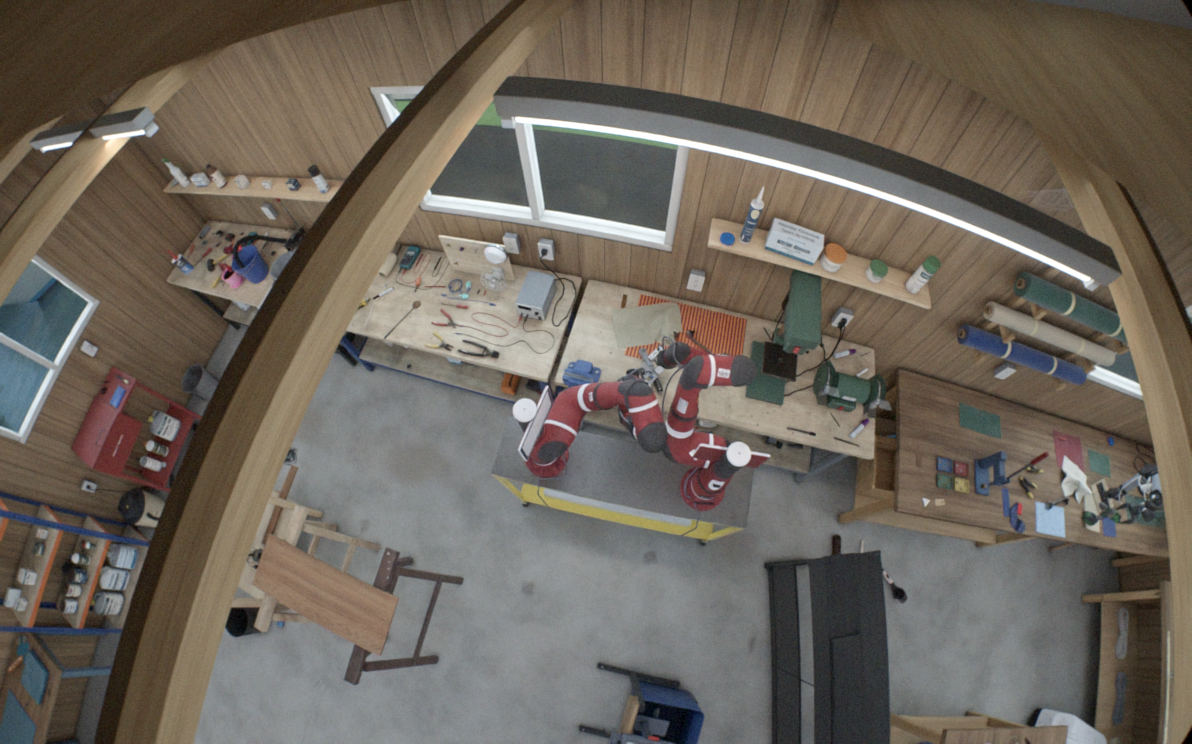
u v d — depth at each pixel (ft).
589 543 9.020
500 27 2.617
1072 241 1.724
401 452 9.942
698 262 6.994
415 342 7.770
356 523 9.226
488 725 7.403
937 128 3.663
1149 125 0.487
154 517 8.468
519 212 7.284
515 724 7.420
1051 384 6.326
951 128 3.584
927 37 1.512
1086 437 6.724
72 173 2.923
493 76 2.774
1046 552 8.028
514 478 6.635
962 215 1.901
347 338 10.437
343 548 8.973
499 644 8.146
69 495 6.931
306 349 1.825
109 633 7.574
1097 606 7.155
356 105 5.583
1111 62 0.560
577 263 7.913
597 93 2.144
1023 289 4.529
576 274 8.223
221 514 1.440
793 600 7.066
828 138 1.982
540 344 7.670
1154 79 0.453
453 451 9.936
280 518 8.491
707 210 5.960
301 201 8.140
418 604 8.484
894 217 4.920
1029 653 7.025
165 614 1.152
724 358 4.745
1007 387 6.952
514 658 8.021
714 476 5.353
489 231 7.715
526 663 7.977
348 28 4.381
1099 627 6.903
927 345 6.845
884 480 8.539
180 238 9.265
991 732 4.647
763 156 2.094
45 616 5.994
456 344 7.723
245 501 1.572
